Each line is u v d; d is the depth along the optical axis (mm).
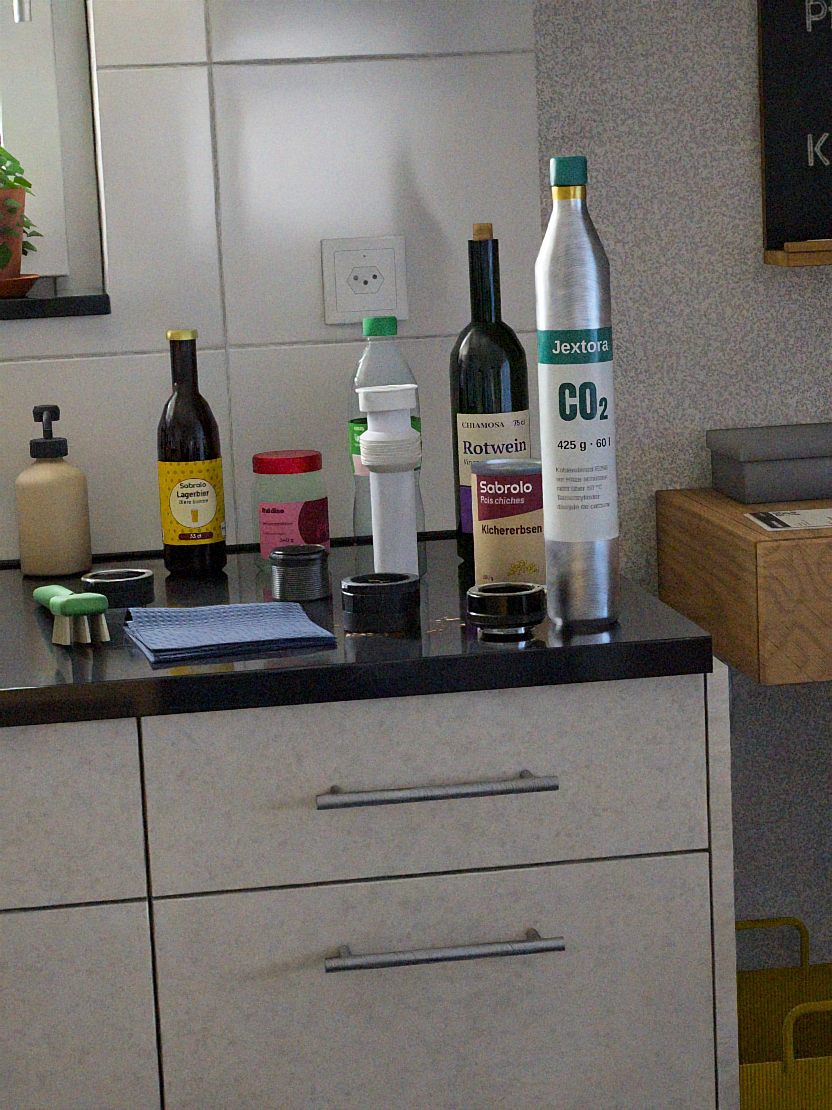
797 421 2665
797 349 2654
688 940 2093
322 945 2046
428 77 2546
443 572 2389
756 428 2627
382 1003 2060
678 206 2613
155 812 2009
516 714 2042
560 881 2068
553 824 2060
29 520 2454
